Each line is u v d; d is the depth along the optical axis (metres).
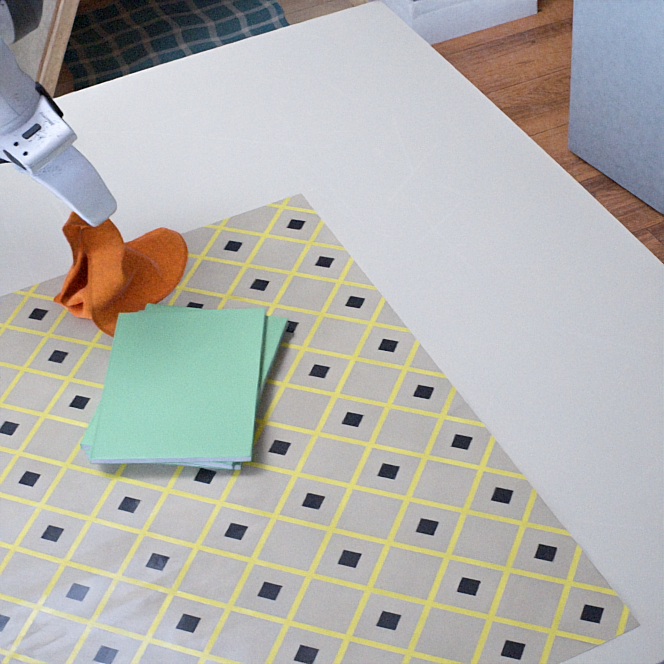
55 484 1.352
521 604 1.203
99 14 3.644
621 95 2.718
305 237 1.608
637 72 2.629
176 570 1.262
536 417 1.370
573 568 1.227
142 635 1.209
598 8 2.629
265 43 1.943
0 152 1.311
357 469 1.337
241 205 1.664
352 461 1.345
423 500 1.302
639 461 1.315
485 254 1.561
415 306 1.506
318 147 1.741
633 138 2.760
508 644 1.172
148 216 1.664
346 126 1.771
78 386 1.453
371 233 1.605
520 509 1.283
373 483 1.322
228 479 1.341
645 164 2.771
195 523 1.302
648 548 1.237
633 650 1.156
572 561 1.233
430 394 1.404
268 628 1.206
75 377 1.464
